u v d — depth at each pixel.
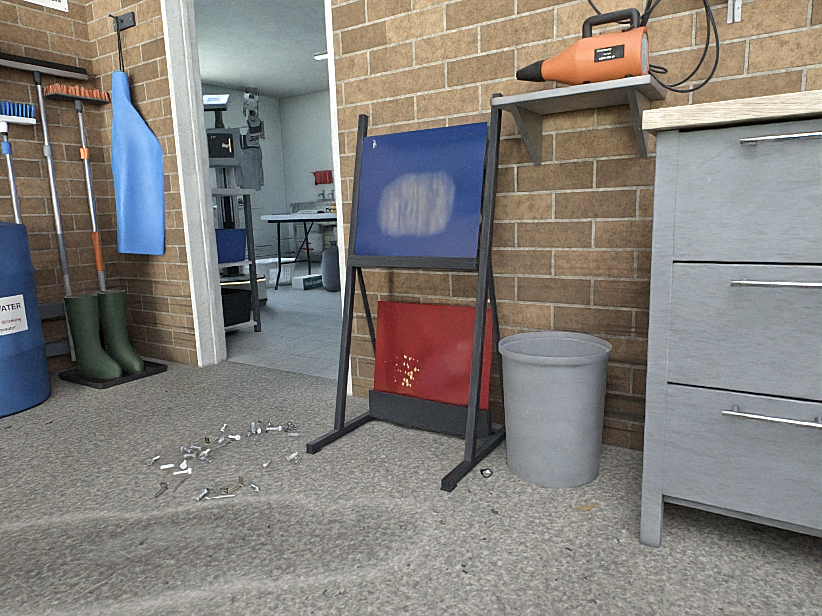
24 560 1.211
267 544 1.239
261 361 2.810
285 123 8.427
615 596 1.037
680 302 1.074
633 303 1.584
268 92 7.954
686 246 1.052
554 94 1.374
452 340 1.764
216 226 7.601
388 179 1.736
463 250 1.583
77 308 2.510
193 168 2.617
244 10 4.772
